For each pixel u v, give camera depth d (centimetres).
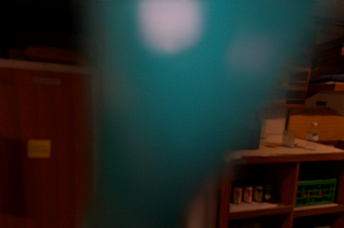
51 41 122.1
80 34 125.4
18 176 73.6
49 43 122.0
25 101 70.3
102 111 7.1
